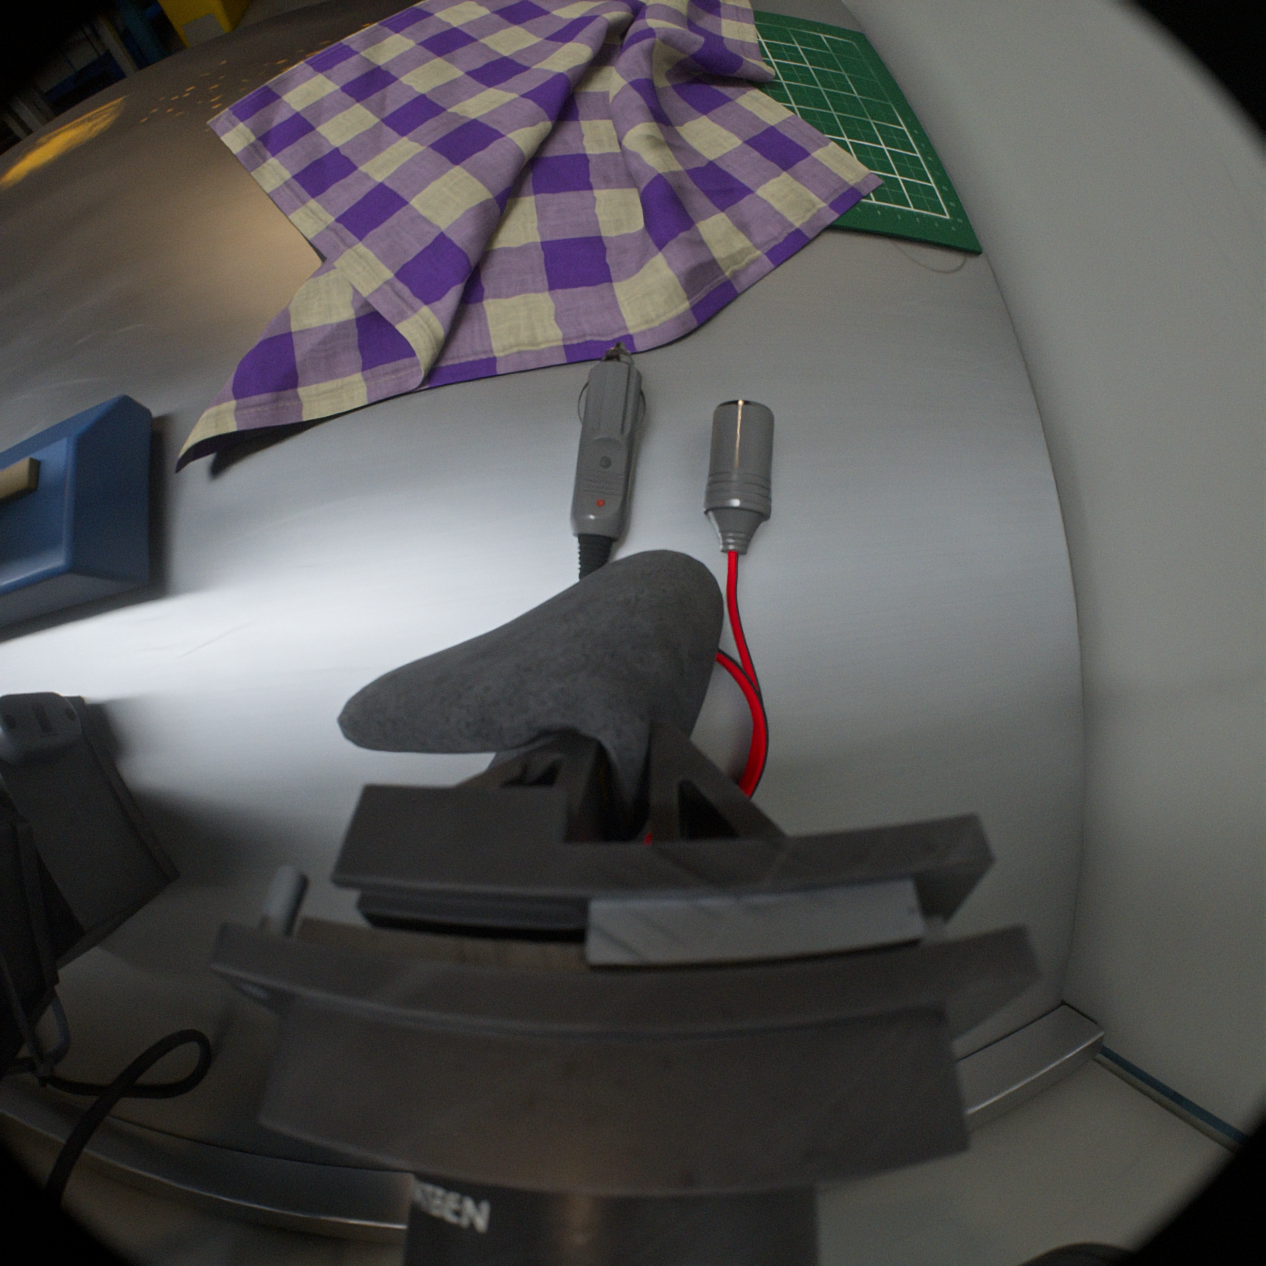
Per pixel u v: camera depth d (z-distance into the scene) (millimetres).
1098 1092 176
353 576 208
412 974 57
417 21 215
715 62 211
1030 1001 235
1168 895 183
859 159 239
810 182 232
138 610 196
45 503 138
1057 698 240
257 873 198
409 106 212
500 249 217
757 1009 52
